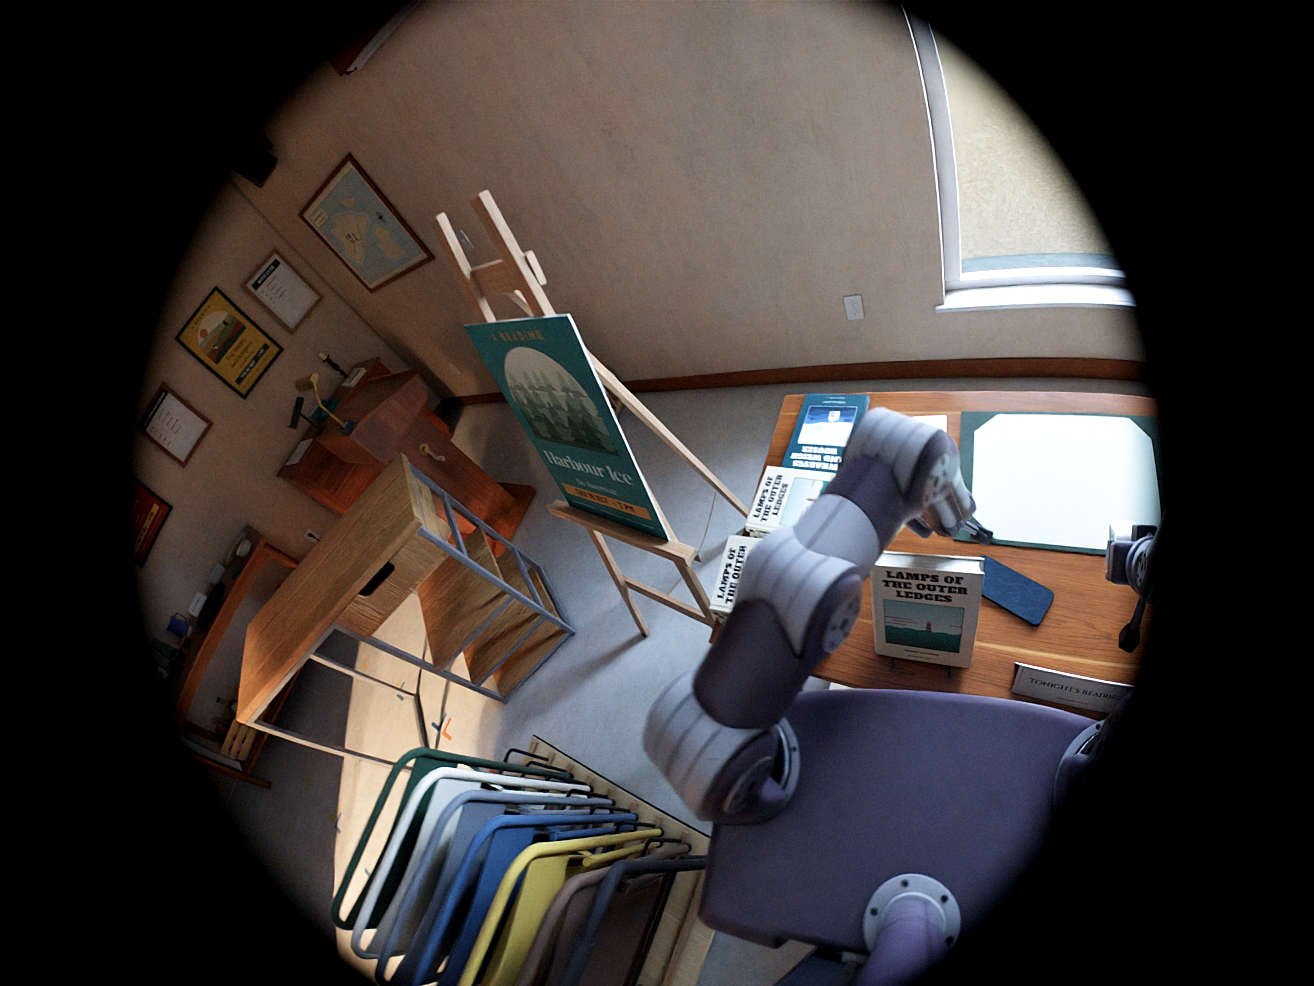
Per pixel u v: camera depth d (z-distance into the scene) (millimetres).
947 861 364
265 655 1580
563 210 2038
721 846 465
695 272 2045
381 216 2494
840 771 450
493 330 1022
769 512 1064
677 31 1276
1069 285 1423
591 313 2540
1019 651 729
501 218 787
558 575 2454
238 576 2590
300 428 3327
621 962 938
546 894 803
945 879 356
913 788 410
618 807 1445
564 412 1075
